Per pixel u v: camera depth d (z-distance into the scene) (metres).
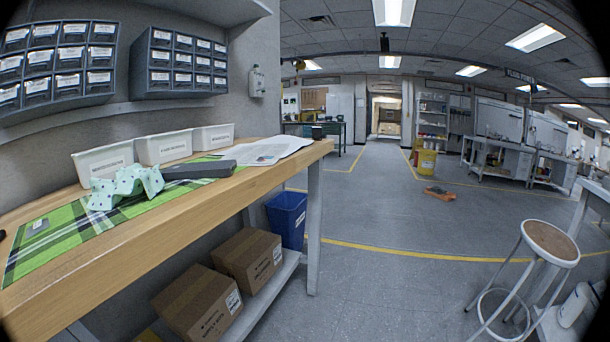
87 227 0.136
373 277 1.132
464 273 0.970
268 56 1.113
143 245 0.148
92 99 0.270
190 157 0.507
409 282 1.033
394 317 0.808
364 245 1.477
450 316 0.700
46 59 0.111
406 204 2.130
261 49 1.034
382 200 2.281
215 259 0.743
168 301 0.471
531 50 1.112
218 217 0.249
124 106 0.423
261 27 0.984
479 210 1.765
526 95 3.211
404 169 3.609
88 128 0.339
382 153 5.234
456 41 2.171
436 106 5.240
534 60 1.285
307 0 1.845
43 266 0.062
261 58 1.052
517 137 2.356
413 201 2.193
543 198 1.667
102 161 0.285
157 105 0.533
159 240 0.166
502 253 1.005
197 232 0.215
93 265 0.096
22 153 0.146
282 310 0.933
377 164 4.015
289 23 2.550
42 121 0.188
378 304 0.916
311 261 0.939
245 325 0.574
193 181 0.290
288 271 0.869
